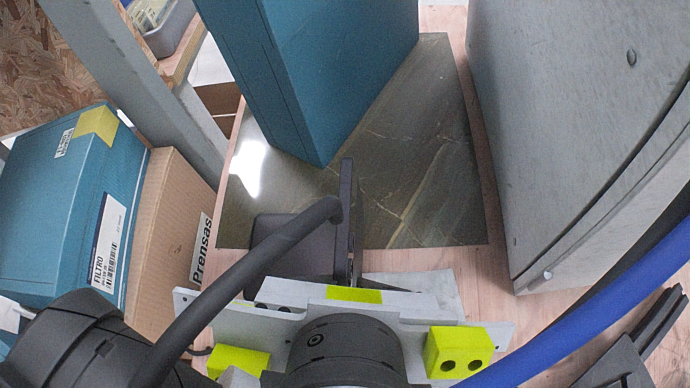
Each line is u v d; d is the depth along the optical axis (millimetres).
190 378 78
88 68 298
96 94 378
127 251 329
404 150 414
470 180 381
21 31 268
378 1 355
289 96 317
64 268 232
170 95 376
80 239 260
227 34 281
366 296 174
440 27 517
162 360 56
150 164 393
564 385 254
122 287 308
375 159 414
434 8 545
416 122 431
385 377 119
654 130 107
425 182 390
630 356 220
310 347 142
